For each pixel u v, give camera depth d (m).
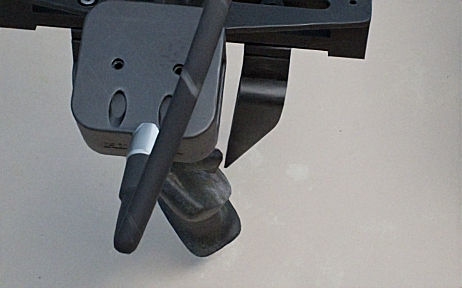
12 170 0.652
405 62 0.680
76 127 0.663
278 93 0.448
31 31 0.686
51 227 0.639
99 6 0.358
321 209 0.644
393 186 0.650
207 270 0.630
